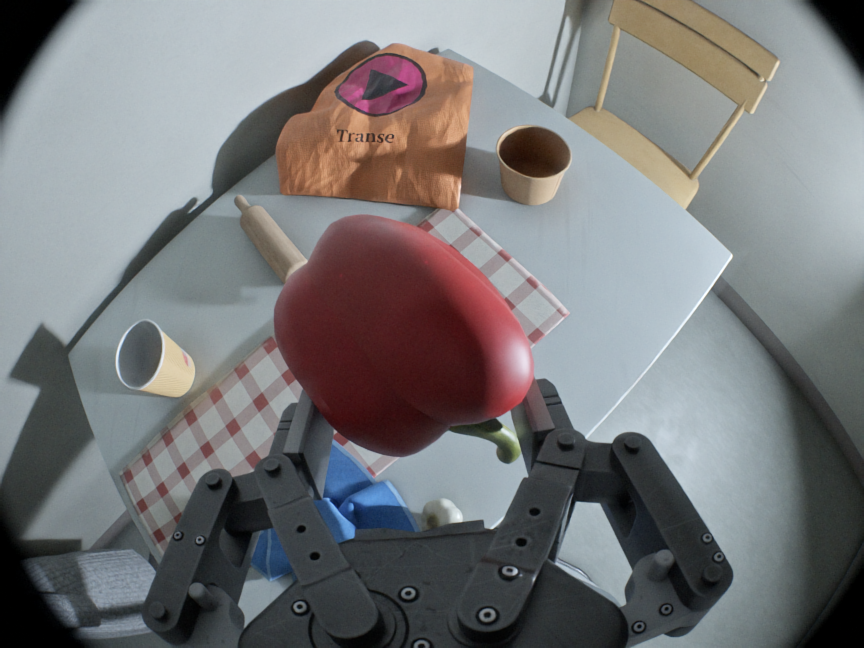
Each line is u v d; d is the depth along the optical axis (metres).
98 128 0.397
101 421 0.513
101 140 0.413
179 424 0.505
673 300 0.530
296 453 0.124
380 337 0.125
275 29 0.497
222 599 0.083
